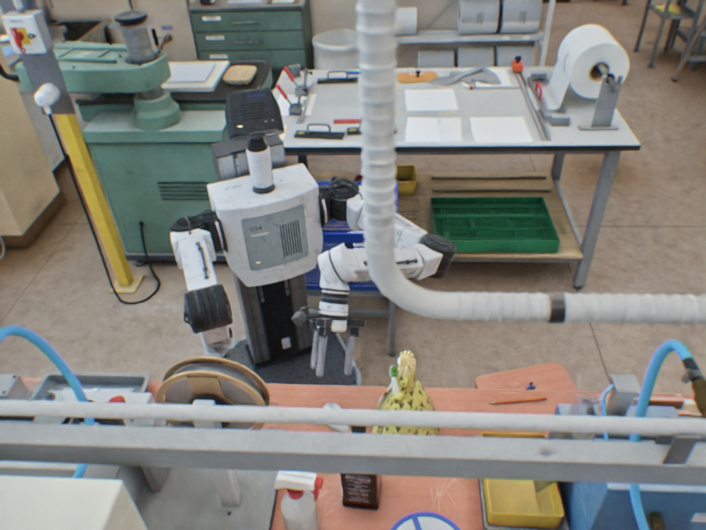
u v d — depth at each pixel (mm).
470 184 3422
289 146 2546
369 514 1302
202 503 1316
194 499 1325
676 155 4046
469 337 2778
